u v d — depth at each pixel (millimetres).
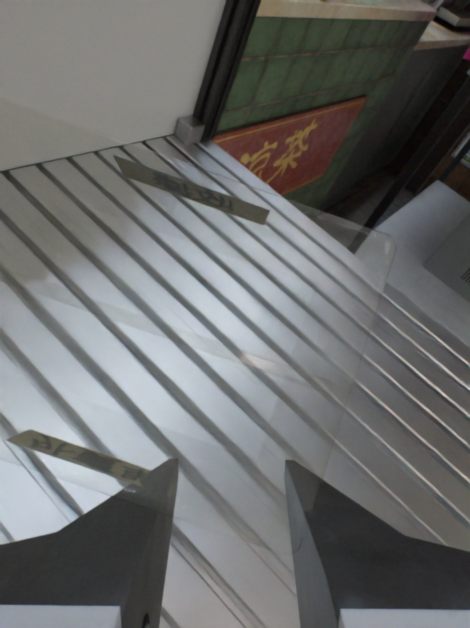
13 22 381
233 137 938
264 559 328
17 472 297
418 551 76
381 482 392
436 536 378
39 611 60
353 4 960
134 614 69
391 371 488
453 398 495
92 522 85
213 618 283
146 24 483
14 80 417
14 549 75
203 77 611
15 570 69
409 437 436
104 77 490
